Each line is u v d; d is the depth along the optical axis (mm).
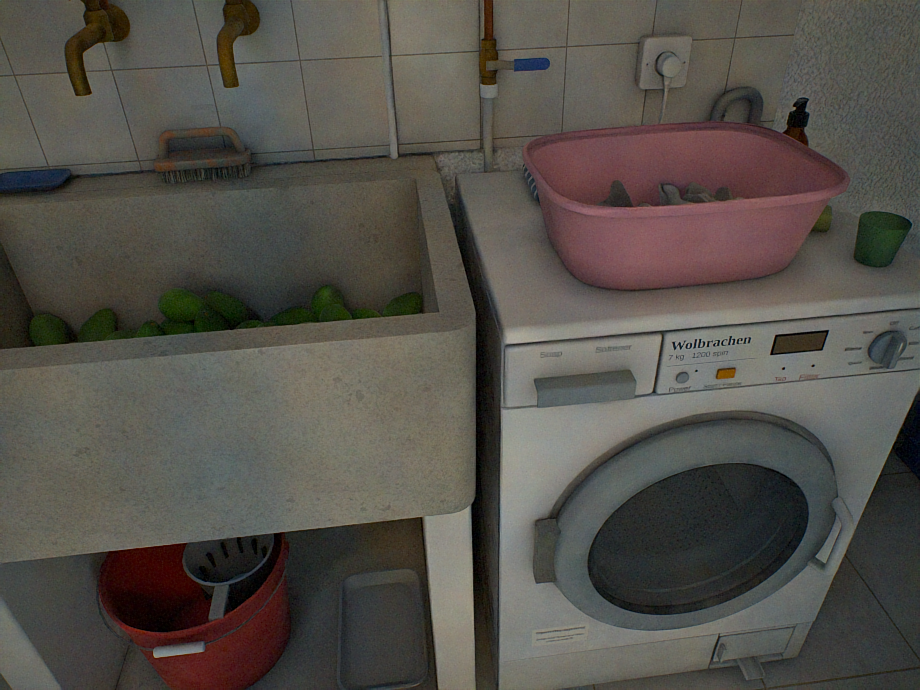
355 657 1373
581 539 1014
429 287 1001
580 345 862
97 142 1195
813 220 879
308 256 1234
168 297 1182
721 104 1267
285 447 854
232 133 1169
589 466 1007
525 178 1246
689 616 1170
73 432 801
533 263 978
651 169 1082
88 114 1167
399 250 1249
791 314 877
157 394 785
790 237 880
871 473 1081
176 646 1145
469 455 914
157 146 1211
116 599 1260
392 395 827
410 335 781
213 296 1172
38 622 1095
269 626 1287
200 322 1123
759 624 1289
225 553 1345
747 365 914
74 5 1076
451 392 836
